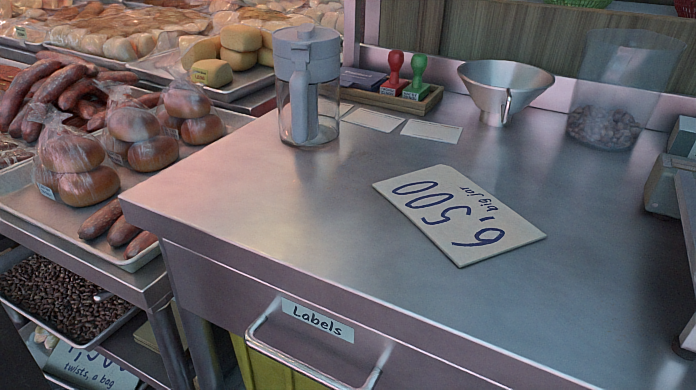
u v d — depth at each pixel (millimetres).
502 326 356
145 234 701
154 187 519
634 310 373
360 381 457
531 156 606
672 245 448
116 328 938
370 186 531
